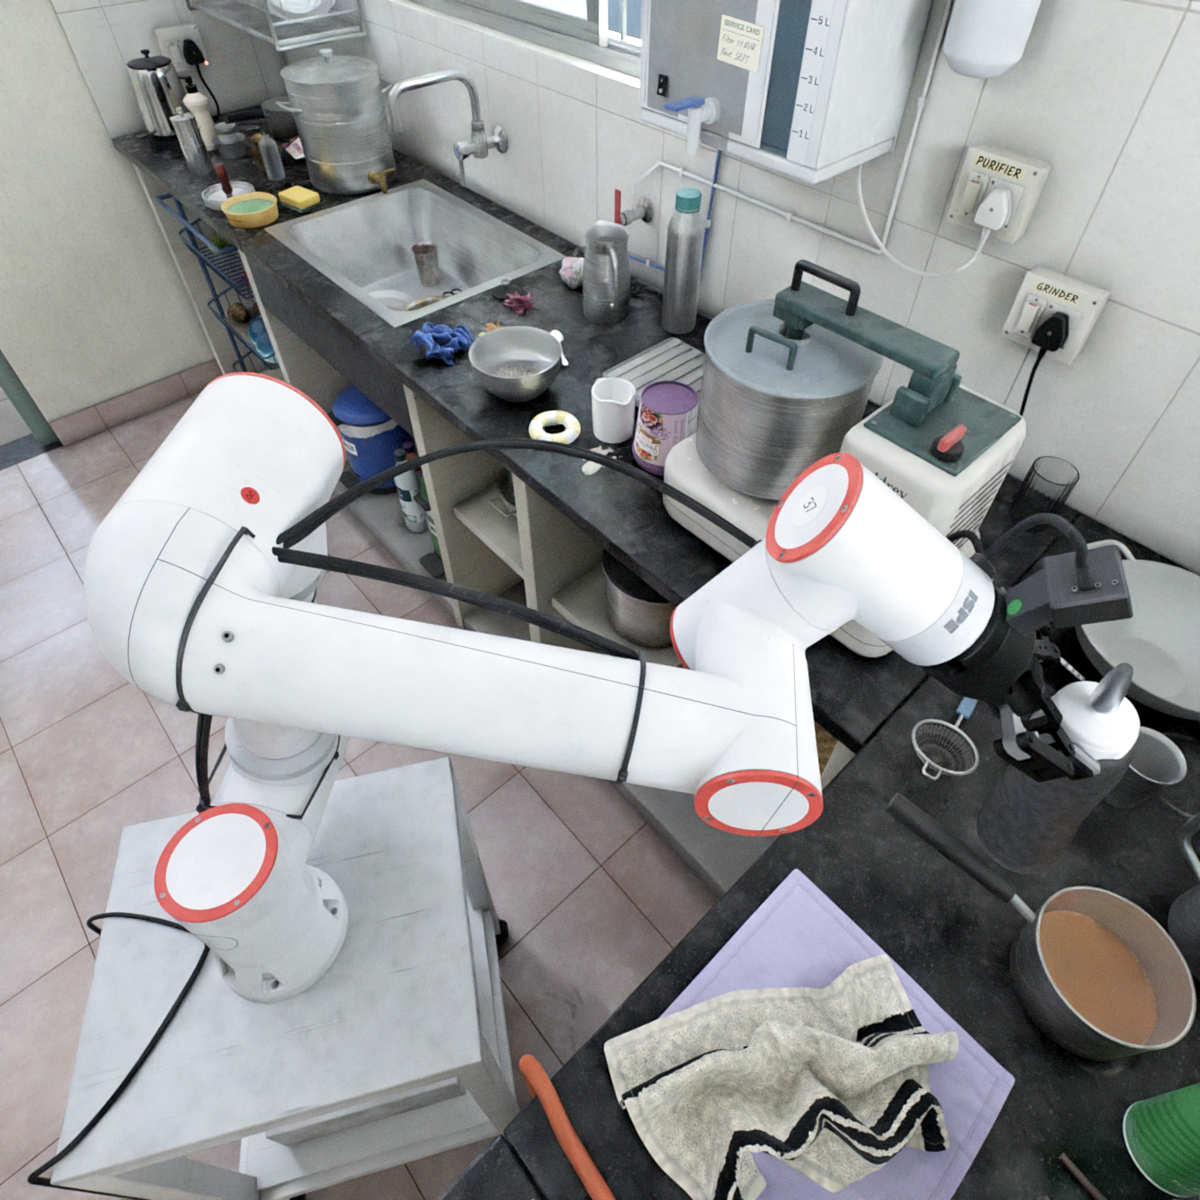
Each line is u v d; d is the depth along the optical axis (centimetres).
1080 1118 65.3
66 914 158.5
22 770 180.7
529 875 163.9
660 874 164.1
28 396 251.8
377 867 93.9
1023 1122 65.1
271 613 44.1
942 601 46.6
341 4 204.8
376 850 95.3
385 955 87.1
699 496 105.5
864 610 47.5
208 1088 78.5
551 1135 64.6
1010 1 84.6
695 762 44.5
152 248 249.6
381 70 205.8
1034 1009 69.2
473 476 176.9
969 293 113.7
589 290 150.3
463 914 90.1
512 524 173.4
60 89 212.8
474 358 136.2
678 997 71.5
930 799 85.1
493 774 180.0
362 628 44.5
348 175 194.8
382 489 235.9
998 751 50.9
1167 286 94.3
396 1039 81.5
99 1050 80.8
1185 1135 57.5
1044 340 103.5
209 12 211.7
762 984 72.3
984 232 103.1
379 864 94.2
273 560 49.3
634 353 147.4
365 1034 81.8
